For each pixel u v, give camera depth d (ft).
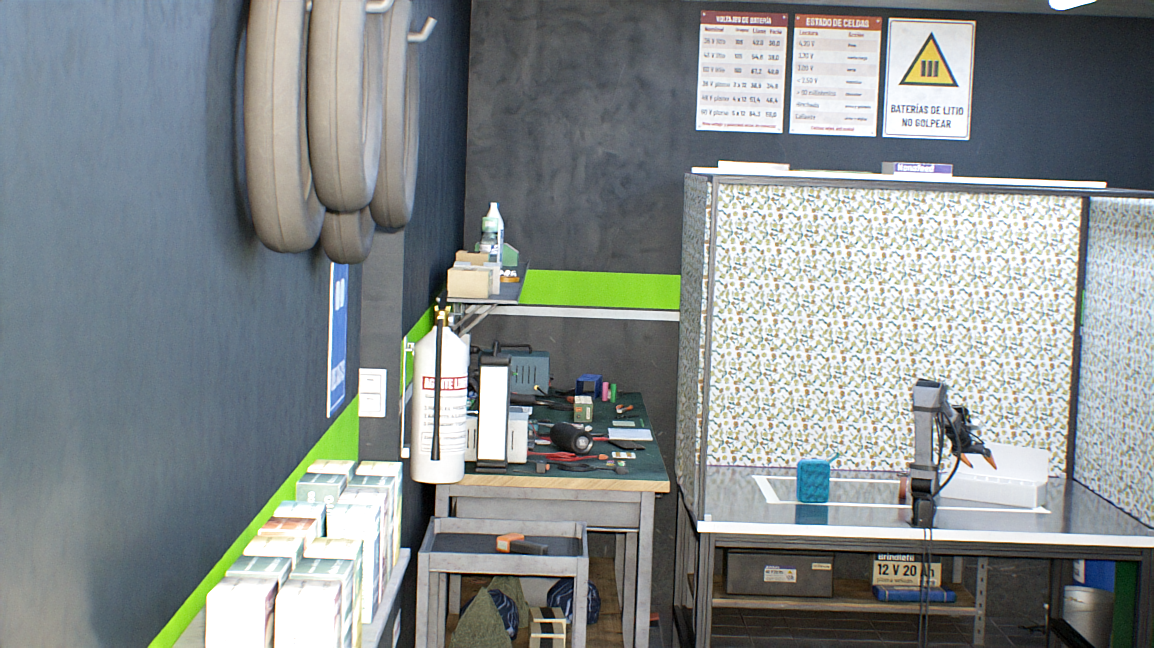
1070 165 25.468
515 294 19.713
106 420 5.416
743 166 24.262
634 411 23.696
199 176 6.678
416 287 17.202
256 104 7.289
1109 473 21.484
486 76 25.295
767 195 22.613
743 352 22.788
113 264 5.432
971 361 22.823
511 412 19.870
